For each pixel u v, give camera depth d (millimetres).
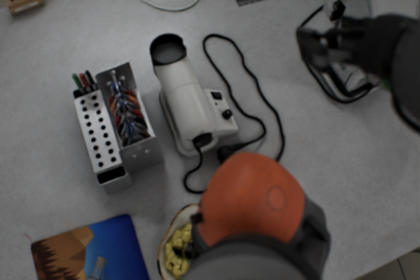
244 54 1031
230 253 337
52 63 1035
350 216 878
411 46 284
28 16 1098
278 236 455
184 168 926
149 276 840
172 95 847
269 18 1073
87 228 876
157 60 864
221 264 327
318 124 959
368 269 834
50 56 1043
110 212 891
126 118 789
